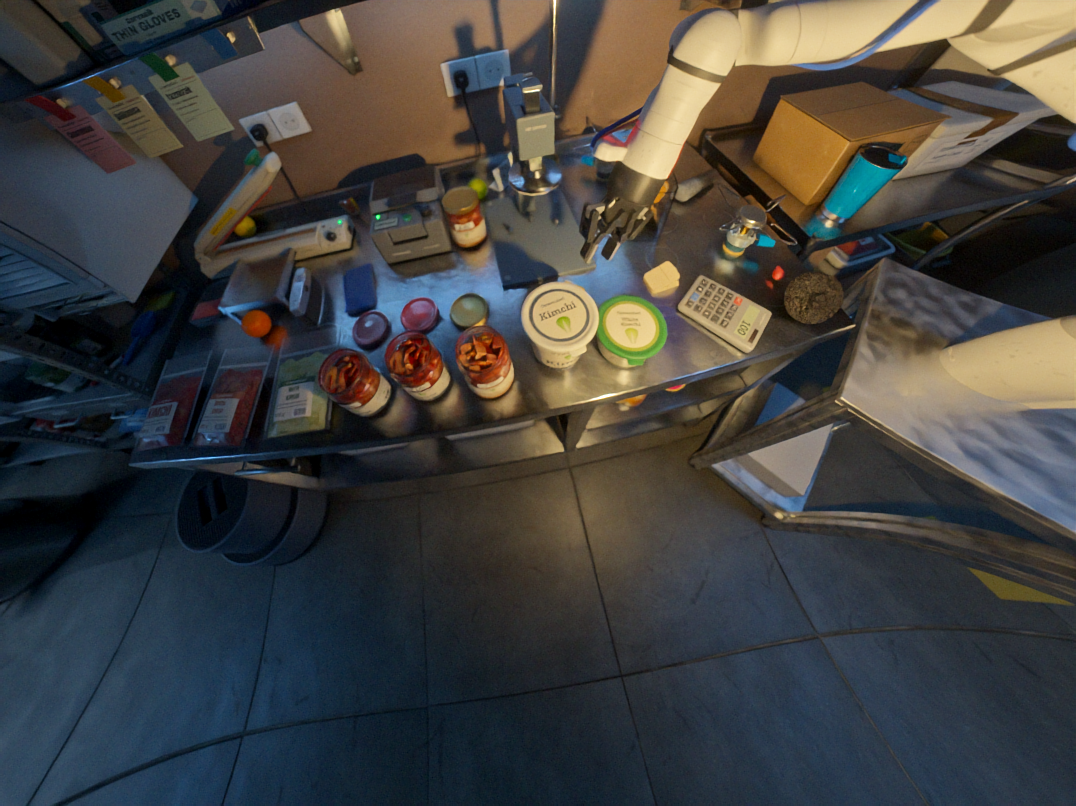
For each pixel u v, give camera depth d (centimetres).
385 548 107.5
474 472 120.8
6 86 50.3
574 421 74.8
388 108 83.2
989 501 39.7
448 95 82.2
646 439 118.3
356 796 71.7
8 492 136.3
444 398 57.2
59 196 55.4
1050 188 63.5
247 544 89.2
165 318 107.9
